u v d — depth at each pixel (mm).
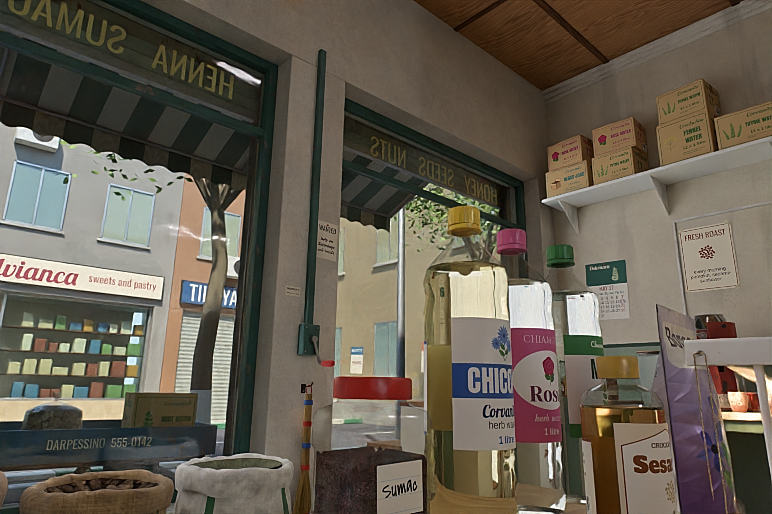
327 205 2645
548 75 4231
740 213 3222
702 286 3304
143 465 2599
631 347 3566
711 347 241
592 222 3942
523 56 3995
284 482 1755
